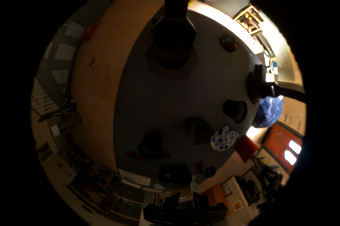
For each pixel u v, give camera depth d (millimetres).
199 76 285
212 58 258
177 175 349
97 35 652
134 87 300
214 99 311
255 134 1316
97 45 753
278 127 904
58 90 540
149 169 450
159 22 86
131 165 446
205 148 389
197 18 184
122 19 601
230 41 174
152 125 348
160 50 189
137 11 553
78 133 1377
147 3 456
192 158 411
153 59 260
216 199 1418
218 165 452
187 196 463
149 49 246
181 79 291
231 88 292
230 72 270
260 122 774
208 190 2118
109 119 1192
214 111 326
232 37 163
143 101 317
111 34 715
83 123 1251
